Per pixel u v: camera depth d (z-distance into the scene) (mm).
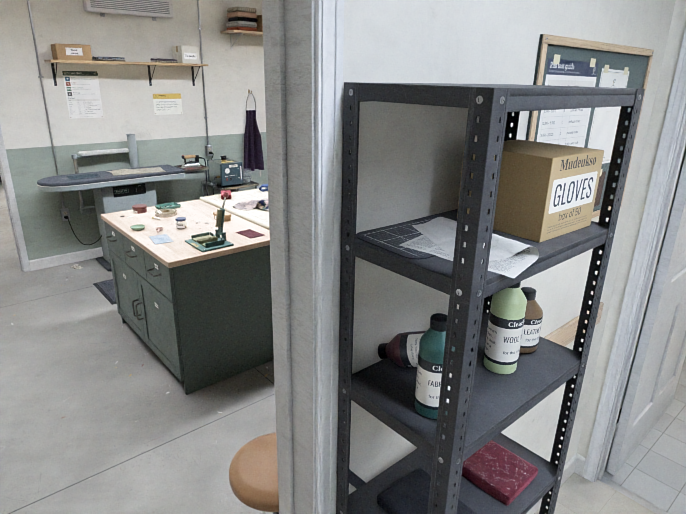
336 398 1062
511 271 788
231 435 2607
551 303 1710
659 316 2131
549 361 1131
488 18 1077
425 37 967
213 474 2349
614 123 1632
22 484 2263
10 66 4168
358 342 1082
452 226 970
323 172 873
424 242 909
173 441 2554
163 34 4903
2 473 2321
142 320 3238
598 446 2282
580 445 2367
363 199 974
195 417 2737
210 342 2939
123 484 2279
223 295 2911
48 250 4745
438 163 1098
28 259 4652
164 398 2891
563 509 2194
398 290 1126
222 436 2598
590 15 1362
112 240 3294
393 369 1088
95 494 2220
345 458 1090
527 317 1126
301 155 887
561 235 976
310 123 848
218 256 2797
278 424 1183
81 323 3727
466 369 783
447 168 1124
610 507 2208
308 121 851
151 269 2831
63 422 2672
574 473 2398
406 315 1172
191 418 2729
